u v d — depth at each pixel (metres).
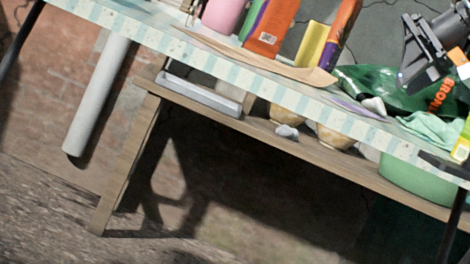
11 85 3.699
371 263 3.846
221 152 3.720
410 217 3.819
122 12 1.839
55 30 3.673
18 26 3.673
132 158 3.266
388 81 2.300
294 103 1.837
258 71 1.873
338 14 2.091
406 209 3.825
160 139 3.717
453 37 2.007
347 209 3.741
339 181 3.728
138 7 2.059
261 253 3.764
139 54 3.680
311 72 2.093
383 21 3.661
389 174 3.381
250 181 3.732
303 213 3.744
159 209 3.747
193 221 3.752
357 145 3.712
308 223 3.747
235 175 3.730
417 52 1.999
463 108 2.305
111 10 1.821
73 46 3.679
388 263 3.841
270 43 2.182
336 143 3.506
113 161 3.728
